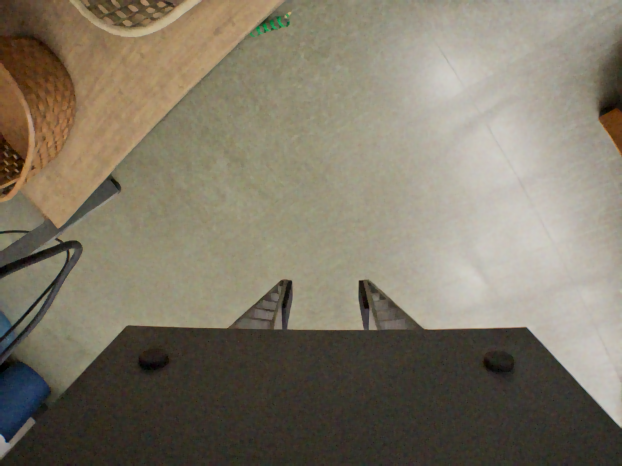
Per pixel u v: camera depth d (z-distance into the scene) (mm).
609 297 706
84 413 68
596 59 535
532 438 61
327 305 967
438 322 878
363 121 713
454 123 659
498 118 629
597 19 510
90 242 1183
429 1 579
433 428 65
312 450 61
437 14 584
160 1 504
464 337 94
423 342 93
